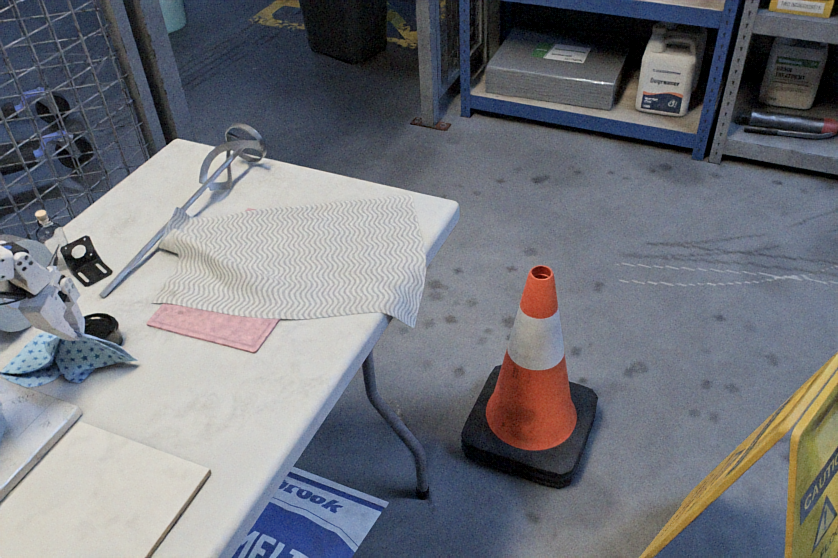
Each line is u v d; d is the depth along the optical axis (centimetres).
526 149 282.2
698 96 286.0
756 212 248.9
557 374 166.9
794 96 273.3
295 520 160.0
